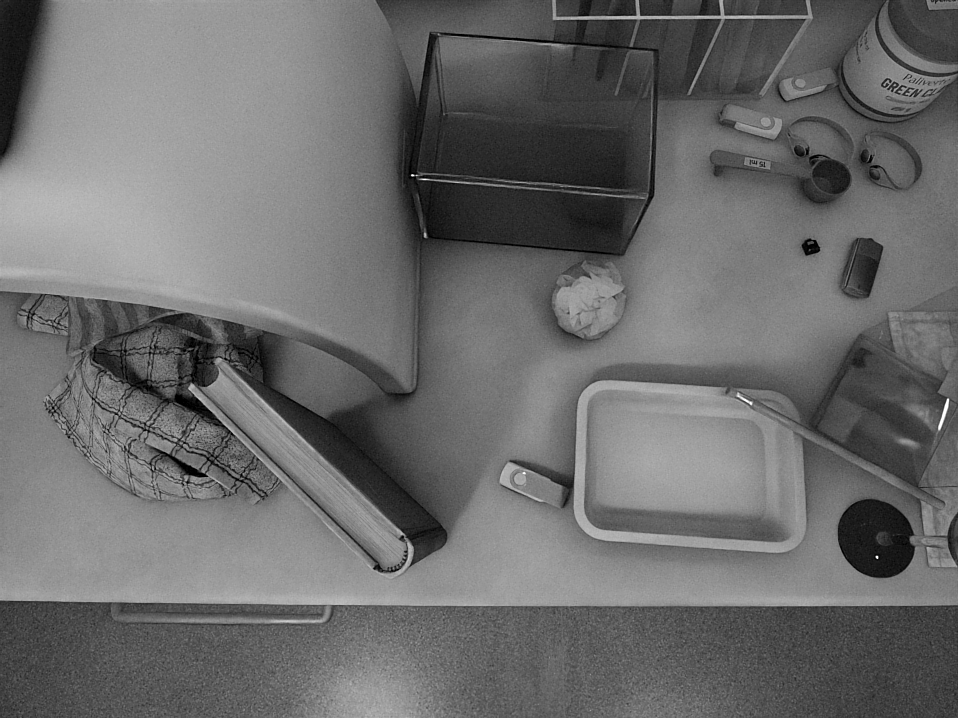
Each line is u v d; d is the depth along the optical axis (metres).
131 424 0.430
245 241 0.287
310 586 0.455
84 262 0.249
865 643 1.260
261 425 0.276
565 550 0.458
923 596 0.445
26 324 0.499
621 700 1.243
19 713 1.257
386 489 0.366
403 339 0.436
